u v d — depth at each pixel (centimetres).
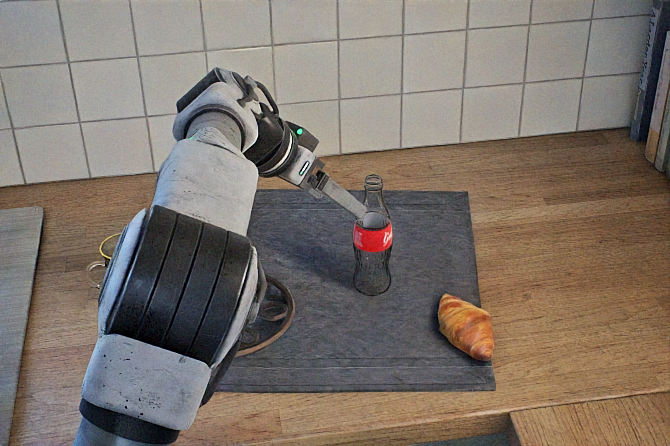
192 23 148.5
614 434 113.1
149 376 68.1
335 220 149.0
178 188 74.0
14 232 147.2
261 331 128.4
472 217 149.7
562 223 148.0
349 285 136.0
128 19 146.6
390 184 157.8
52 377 122.6
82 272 140.2
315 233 146.3
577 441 112.4
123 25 147.0
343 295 134.2
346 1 150.4
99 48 148.5
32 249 143.6
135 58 150.3
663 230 146.0
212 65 152.9
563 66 162.6
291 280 137.1
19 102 151.4
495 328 128.7
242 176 78.1
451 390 119.2
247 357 124.3
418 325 128.8
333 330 128.3
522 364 123.0
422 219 148.8
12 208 154.1
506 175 159.4
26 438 114.3
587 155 164.0
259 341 123.3
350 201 117.5
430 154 165.3
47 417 117.0
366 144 165.2
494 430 118.2
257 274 71.5
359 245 129.5
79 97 152.4
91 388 67.7
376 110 161.8
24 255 142.4
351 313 131.0
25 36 145.7
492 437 125.6
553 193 154.8
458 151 165.9
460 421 116.4
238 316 68.2
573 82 164.6
